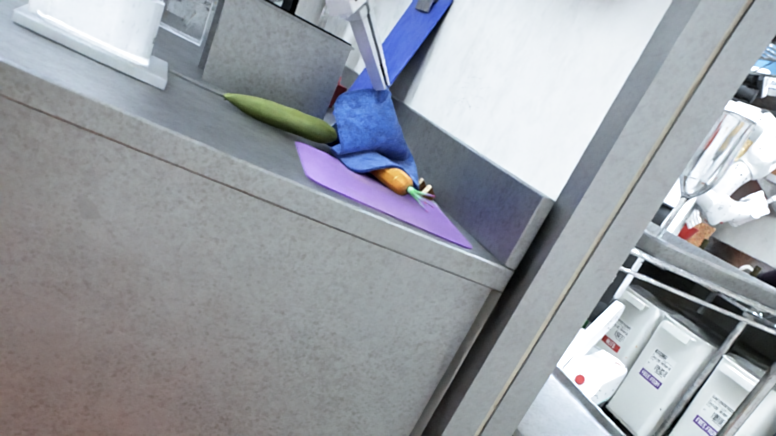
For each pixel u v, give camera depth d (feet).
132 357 2.864
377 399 3.267
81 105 2.331
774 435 8.778
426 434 3.415
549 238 2.940
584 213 2.856
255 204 2.661
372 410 3.294
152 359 2.890
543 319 3.079
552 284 2.996
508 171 3.279
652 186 2.867
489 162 3.385
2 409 2.850
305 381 3.121
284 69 3.740
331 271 2.875
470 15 4.280
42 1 2.851
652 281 3.428
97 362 2.840
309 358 3.064
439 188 3.806
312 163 3.076
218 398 3.059
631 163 2.791
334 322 3.001
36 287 2.631
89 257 2.619
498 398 3.268
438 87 4.429
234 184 2.572
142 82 2.958
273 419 3.185
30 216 2.500
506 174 3.211
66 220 2.534
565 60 3.207
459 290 3.068
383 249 2.880
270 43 3.662
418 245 2.873
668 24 2.650
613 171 2.790
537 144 3.225
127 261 2.659
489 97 3.774
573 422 4.743
